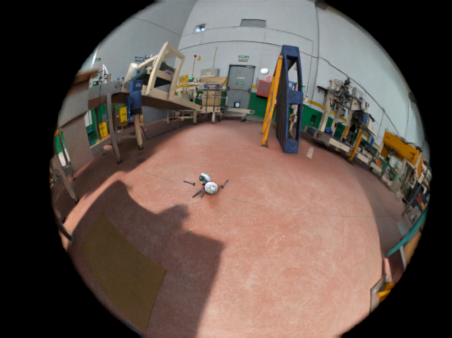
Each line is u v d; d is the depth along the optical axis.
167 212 0.381
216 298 0.167
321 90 2.520
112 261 0.107
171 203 0.423
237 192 0.552
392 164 2.447
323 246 0.320
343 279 0.159
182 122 1.902
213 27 1.586
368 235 0.299
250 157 0.904
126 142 0.921
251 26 1.511
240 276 0.239
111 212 0.259
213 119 1.869
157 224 0.324
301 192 0.616
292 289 0.192
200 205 0.450
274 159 0.946
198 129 1.478
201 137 1.180
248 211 0.464
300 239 0.360
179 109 1.684
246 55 2.464
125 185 0.419
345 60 1.287
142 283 0.120
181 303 0.124
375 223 0.360
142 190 0.434
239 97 3.595
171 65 2.605
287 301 0.156
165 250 0.255
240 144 1.129
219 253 0.297
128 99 0.407
